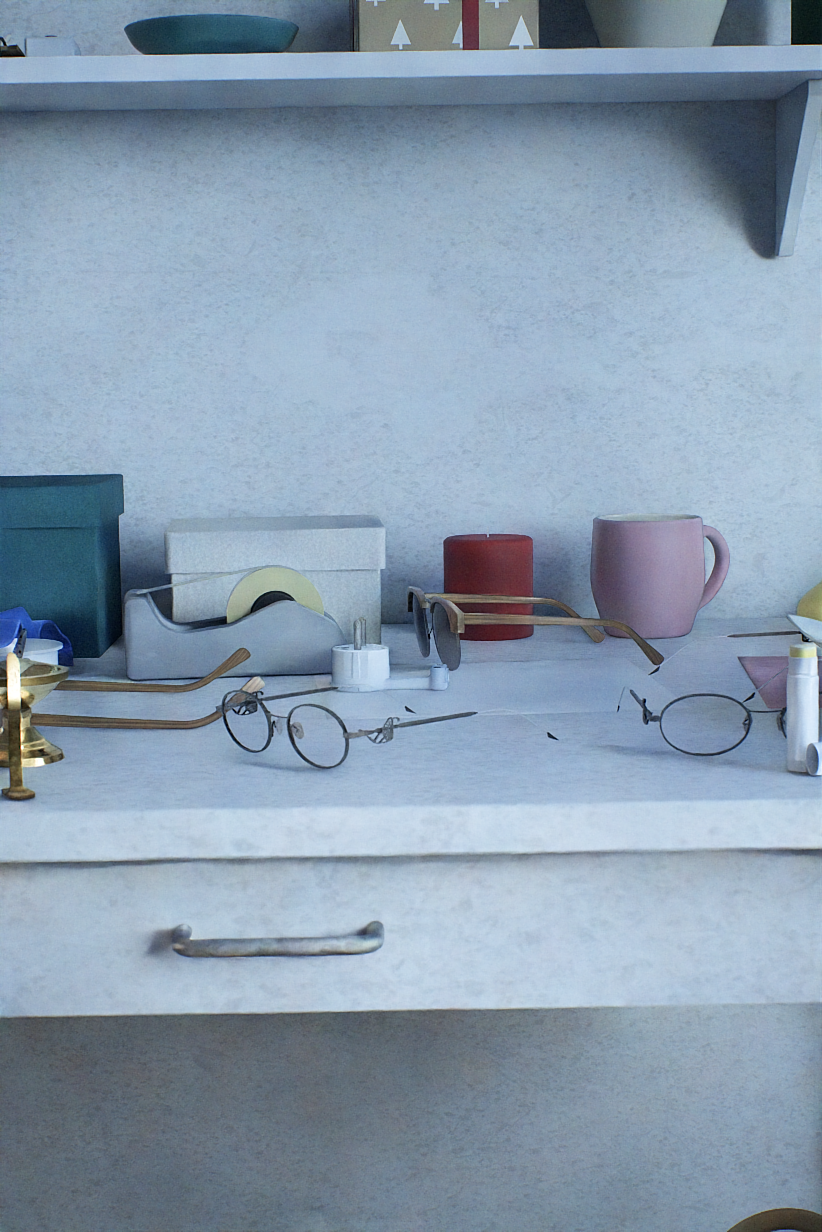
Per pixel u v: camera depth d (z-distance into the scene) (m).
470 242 1.719
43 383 1.731
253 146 1.708
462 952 1.089
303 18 1.696
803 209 1.717
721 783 1.084
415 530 1.747
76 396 1.732
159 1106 1.807
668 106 1.706
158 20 1.555
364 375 1.731
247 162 1.710
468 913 1.086
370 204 1.714
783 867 1.084
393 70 1.526
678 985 1.092
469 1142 1.813
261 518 1.672
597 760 1.150
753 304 1.726
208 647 1.455
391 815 1.043
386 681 1.393
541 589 1.754
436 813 1.043
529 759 1.156
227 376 1.731
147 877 1.083
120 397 1.732
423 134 1.708
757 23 1.698
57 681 1.157
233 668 1.458
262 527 1.586
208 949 1.053
